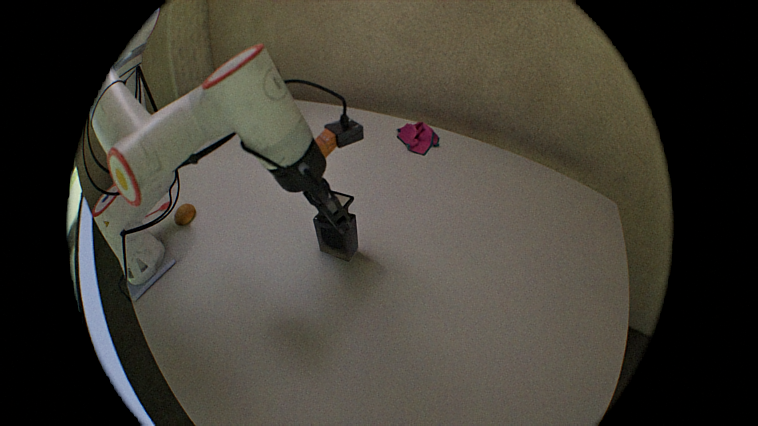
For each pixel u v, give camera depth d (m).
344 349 0.376
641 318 0.847
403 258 0.507
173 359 0.329
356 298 0.444
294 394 0.318
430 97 1.067
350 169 0.748
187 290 0.445
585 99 0.655
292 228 0.576
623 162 0.664
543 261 0.480
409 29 0.893
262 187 0.701
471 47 0.816
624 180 0.698
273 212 0.619
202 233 0.570
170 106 0.214
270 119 0.247
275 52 1.325
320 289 0.459
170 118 0.207
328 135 0.347
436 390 0.320
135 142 0.168
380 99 1.210
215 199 0.673
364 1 0.880
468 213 0.598
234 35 1.372
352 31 1.023
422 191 0.663
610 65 0.458
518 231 0.549
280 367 0.349
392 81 1.112
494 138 1.018
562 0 0.397
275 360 0.357
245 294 0.447
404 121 1.022
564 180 0.716
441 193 0.656
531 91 0.792
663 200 0.519
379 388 0.328
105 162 2.167
